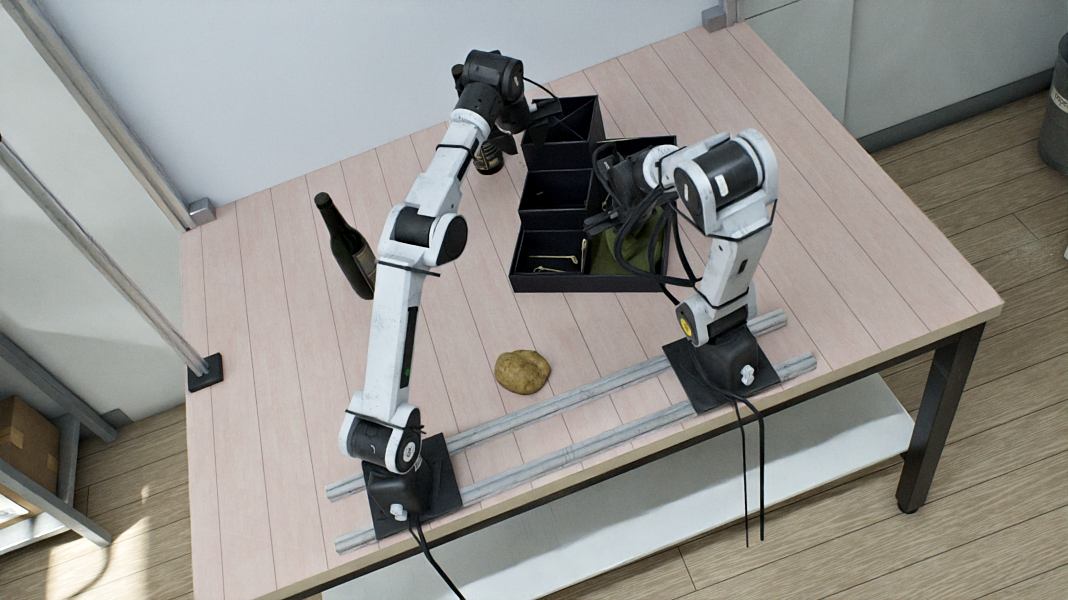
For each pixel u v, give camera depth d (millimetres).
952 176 2322
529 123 1290
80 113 1690
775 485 1637
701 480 1675
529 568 1637
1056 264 2080
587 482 1248
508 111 1221
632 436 1195
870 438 1655
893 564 1725
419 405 1323
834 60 2088
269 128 1644
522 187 1582
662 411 1203
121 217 1893
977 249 2157
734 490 1648
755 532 1826
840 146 1477
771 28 1964
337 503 1245
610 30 1718
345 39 1559
